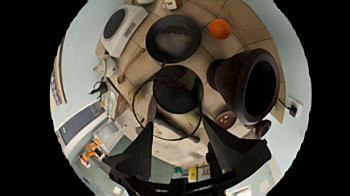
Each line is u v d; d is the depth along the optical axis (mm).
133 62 263
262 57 51
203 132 339
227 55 217
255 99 111
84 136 534
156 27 190
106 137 1089
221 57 223
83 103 475
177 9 170
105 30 137
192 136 323
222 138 54
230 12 98
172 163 1940
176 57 241
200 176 1486
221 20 124
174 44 226
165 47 233
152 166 1452
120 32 157
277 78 52
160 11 177
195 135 351
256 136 183
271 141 263
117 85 310
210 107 290
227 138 52
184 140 373
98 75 612
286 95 77
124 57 258
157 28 196
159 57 230
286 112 84
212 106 288
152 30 191
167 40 223
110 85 643
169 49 234
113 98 671
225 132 59
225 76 103
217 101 278
